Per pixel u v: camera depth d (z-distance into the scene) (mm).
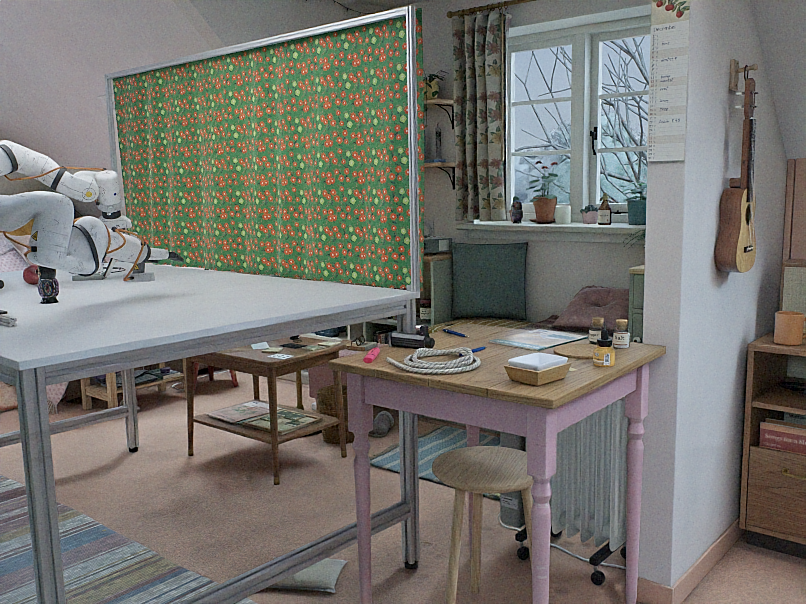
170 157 3214
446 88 4269
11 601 2318
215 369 5253
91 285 2675
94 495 3123
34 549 1591
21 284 2747
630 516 2148
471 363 1944
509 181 4376
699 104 2052
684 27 1965
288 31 3902
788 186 2736
